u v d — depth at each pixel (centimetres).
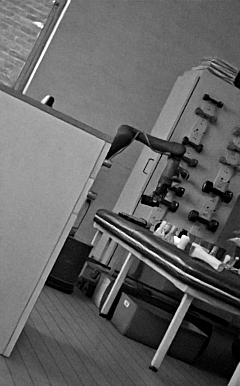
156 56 757.7
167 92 762.7
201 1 760.7
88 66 747.2
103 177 759.0
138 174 682.8
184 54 762.3
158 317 491.5
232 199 673.6
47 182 312.7
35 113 312.0
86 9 742.2
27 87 739.1
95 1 743.0
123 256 661.2
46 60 739.8
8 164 312.0
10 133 311.8
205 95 655.5
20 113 311.8
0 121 311.6
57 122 312.4
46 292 511.3
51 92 743.2
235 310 428.6
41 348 356.0
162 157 659.6
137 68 755.5
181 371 464.0
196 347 499.7
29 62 753.7
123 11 748.4
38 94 741.2
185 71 702.2
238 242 613.0
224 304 427.2
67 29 740.7
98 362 383.2
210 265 456.6
